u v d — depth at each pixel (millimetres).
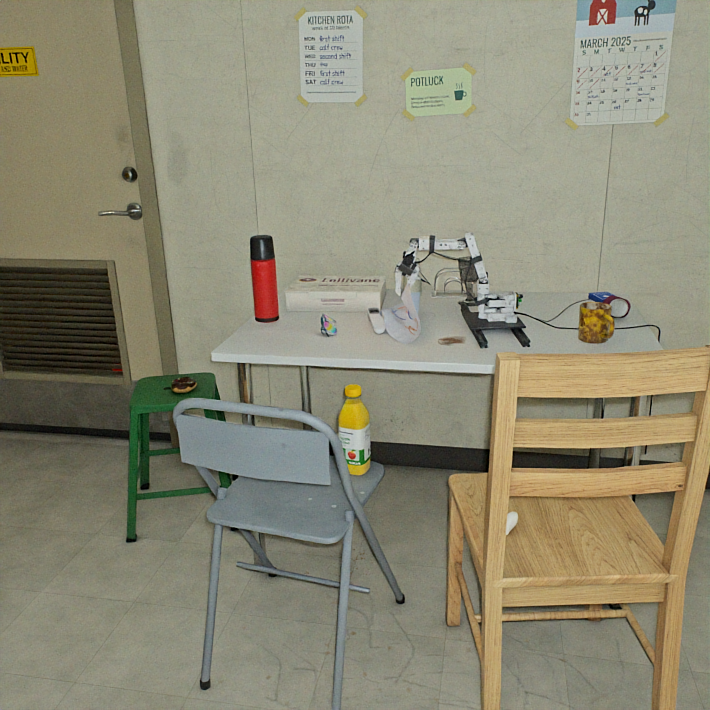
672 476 1349
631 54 2196
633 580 1440
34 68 2670
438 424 2736
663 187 2301
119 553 2330
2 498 2689
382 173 2465
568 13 2195
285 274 2661
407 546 2315
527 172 2368
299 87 2427
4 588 2183
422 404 2722
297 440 1464
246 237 2644
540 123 2311
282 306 2371
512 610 2015
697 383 1258
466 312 2146
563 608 2018
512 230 2440
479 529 1602
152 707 1732
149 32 2470
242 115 2499
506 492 1344
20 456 3011
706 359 1244
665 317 2434
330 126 2449
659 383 1248
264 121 2489
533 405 2633
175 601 2095
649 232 2354
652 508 2491
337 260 2601
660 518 2431
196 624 1999
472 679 1782
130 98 2547
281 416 1444
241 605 2068
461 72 2308
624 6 2159
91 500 2652
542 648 1875
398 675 1800
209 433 1533
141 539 2401
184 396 2355
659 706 1516
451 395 2686
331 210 2545
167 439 3098
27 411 3203
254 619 2010
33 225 2890
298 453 1474
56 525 2501
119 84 2627
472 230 2467
